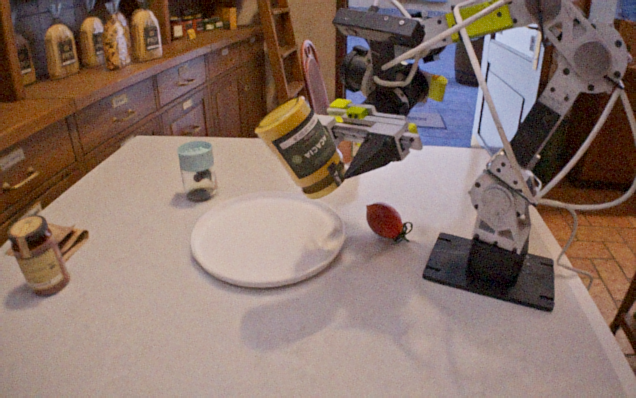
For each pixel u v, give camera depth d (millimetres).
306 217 737
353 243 678
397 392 415
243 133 2343
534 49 1587
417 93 572
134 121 1248
